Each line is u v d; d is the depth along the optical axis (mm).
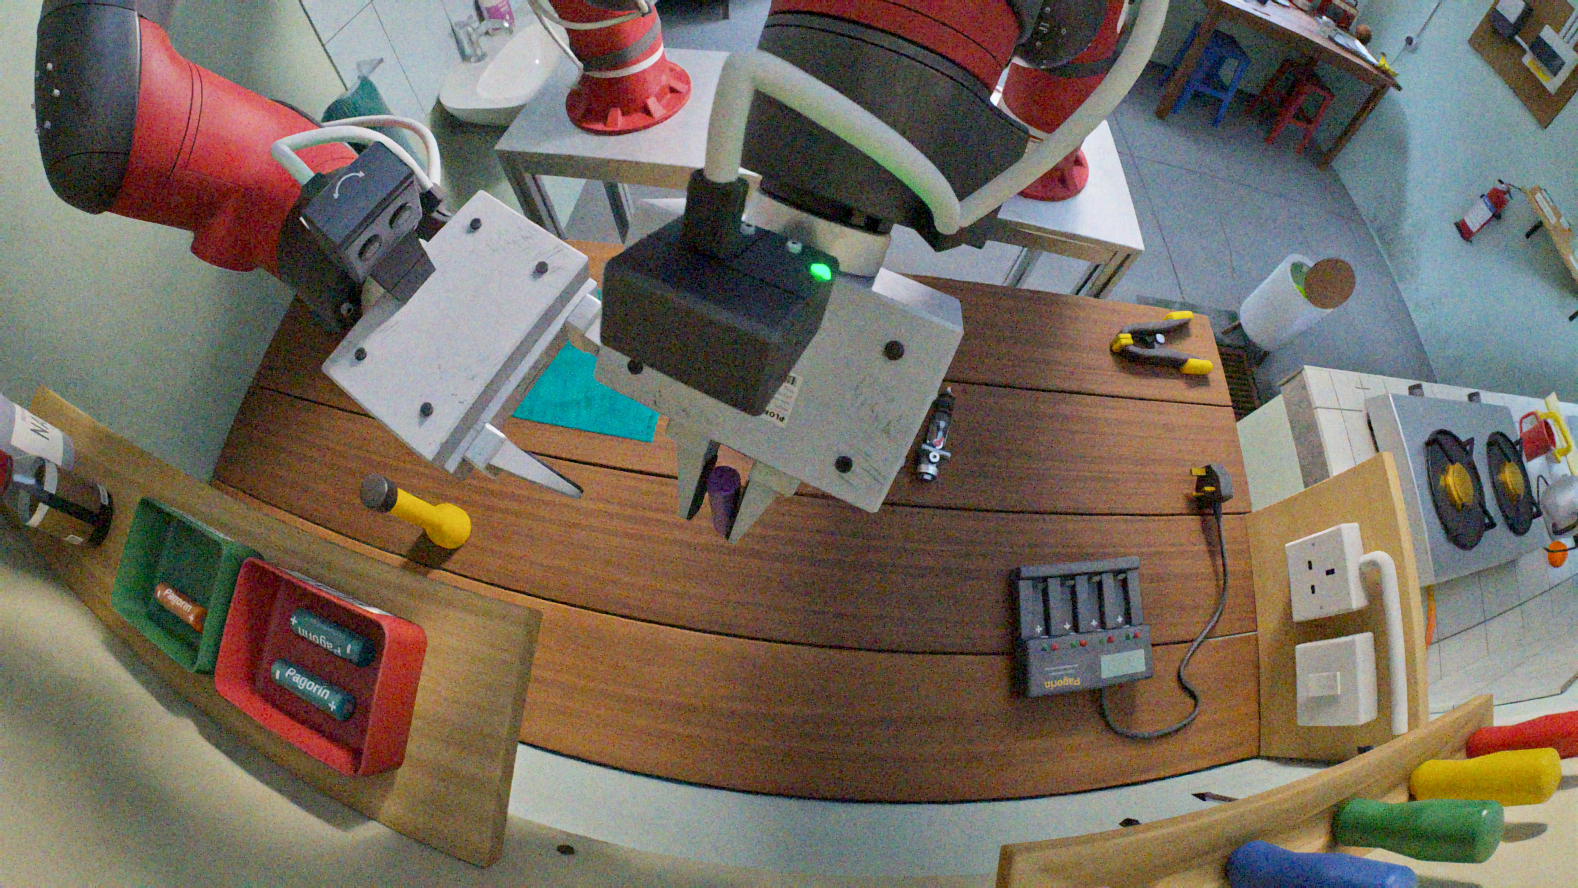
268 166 209
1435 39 1430
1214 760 379
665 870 199
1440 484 465
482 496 536
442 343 221
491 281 238
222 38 501
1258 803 134
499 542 512
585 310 258
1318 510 407
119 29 110
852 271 182
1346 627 326
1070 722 423
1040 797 393
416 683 191
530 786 312
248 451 537
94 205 127
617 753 412
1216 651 444
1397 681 235
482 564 498
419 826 158
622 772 407
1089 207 740
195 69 162
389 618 192
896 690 450
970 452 576
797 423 189
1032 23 155
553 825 254
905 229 1896
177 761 108
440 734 184
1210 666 436
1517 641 337
